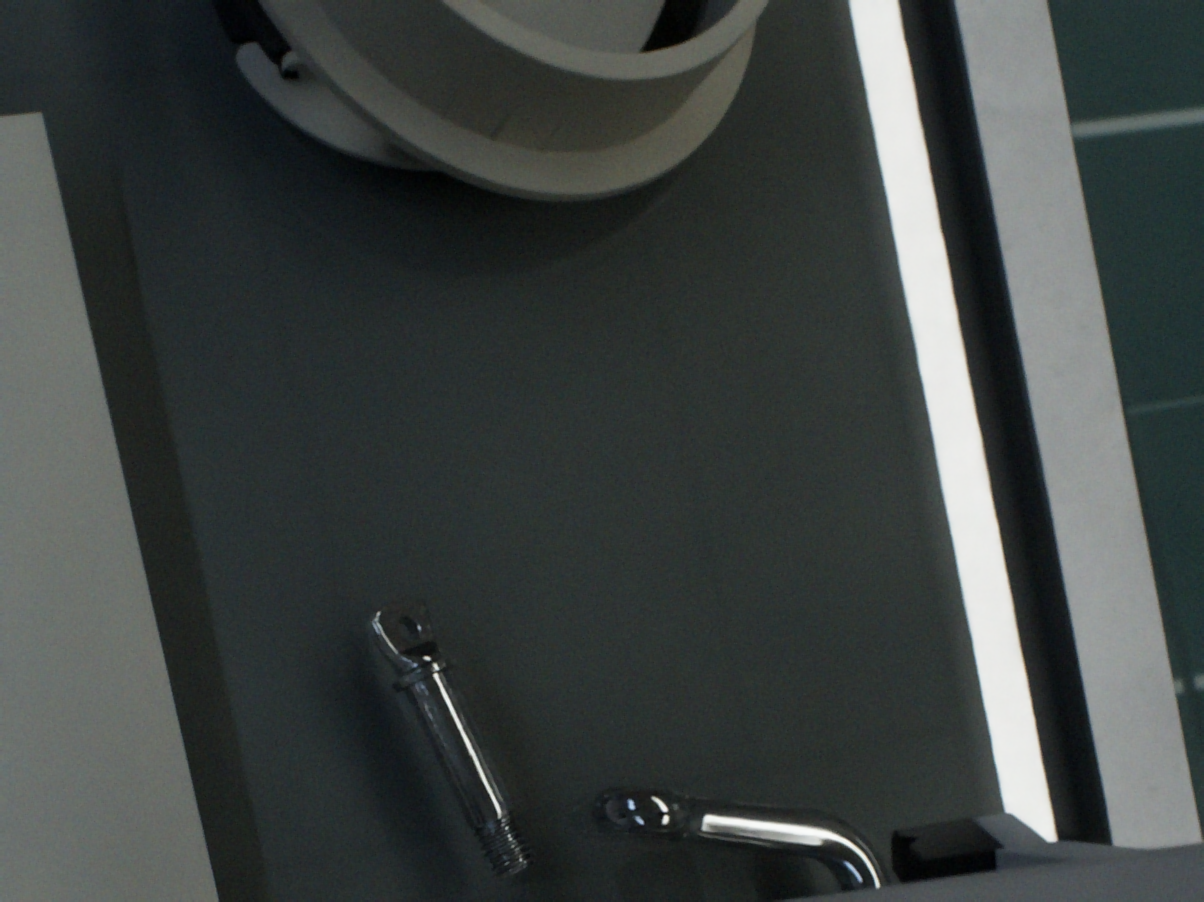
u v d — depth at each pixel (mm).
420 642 202
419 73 184
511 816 205
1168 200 233
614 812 201
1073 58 229
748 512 228
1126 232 231
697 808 206
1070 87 229
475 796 203
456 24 173
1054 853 142
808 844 212
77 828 198
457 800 205
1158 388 233
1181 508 234
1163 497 233
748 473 228
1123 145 231
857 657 232
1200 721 235
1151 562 233
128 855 199
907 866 161
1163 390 233
